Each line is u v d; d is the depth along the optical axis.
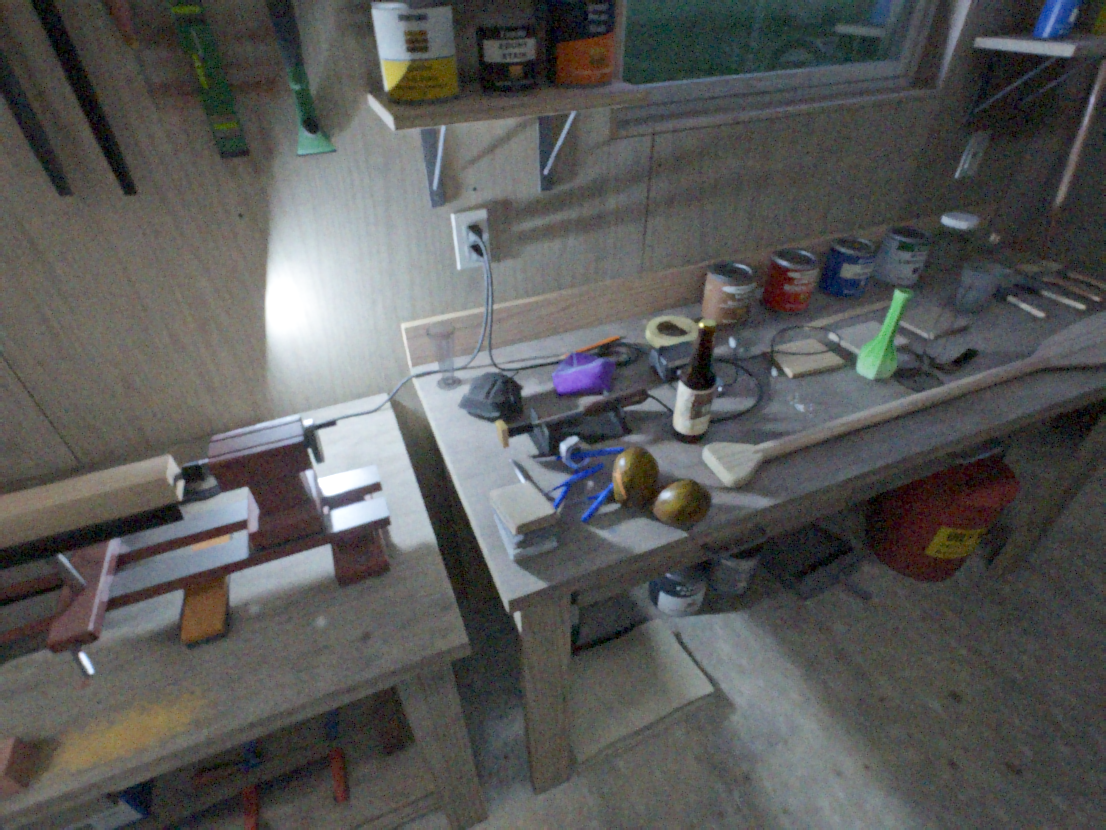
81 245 0.907
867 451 0.998
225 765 1.272
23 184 0.838
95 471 1.094
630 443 1.029
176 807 1.231
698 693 1.490
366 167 0.997
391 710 1.337
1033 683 1.575
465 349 1.264
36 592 0.881
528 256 1.213
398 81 0.816
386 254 1.097
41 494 0.710
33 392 1.002
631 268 1.331
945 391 1.082
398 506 1.004
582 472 0.950
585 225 1.222
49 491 0.714
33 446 1.055
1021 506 2.076
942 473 1.677
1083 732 1.474
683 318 1.335
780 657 1.651
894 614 1.750
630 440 1.035
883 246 1.477
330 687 0.754
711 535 0.891
